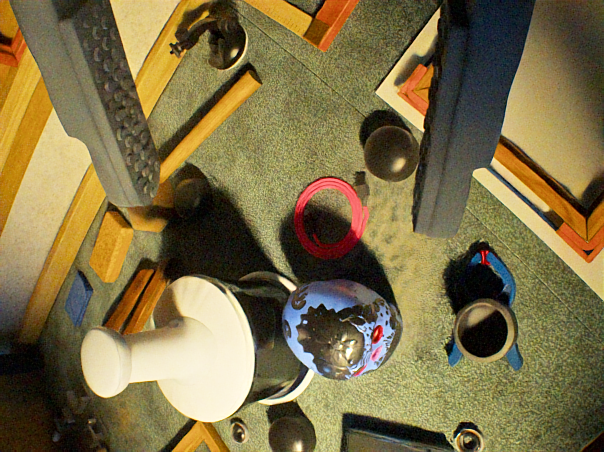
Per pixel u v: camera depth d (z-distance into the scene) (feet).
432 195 0.365
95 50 0.325
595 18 1.435
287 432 1.972
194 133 2.394
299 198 2.125
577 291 1.475
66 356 3.238
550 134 1.531
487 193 1.673
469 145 0.318
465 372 1.681
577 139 1.477
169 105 2.689
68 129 0.368
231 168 2.381
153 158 0.441
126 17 2.420
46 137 2.618
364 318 1.586
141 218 2.466
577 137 1.477
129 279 2.816
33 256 3.147
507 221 1.627
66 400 3.237
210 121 2.352
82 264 3.138
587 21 1.451
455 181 0.348
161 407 2.611
